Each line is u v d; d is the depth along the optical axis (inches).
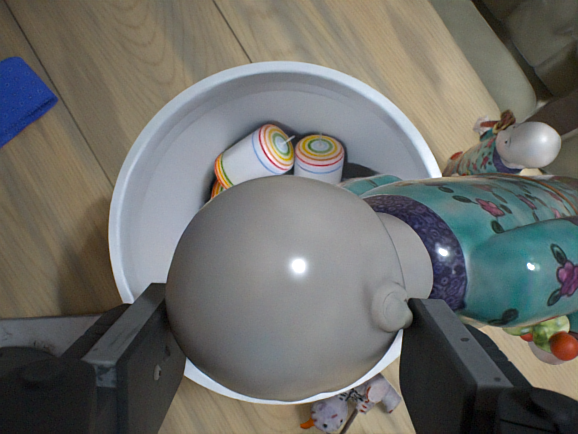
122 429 2.76
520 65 38.37
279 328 2.83
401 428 24.08
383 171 18.56
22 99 24.64
